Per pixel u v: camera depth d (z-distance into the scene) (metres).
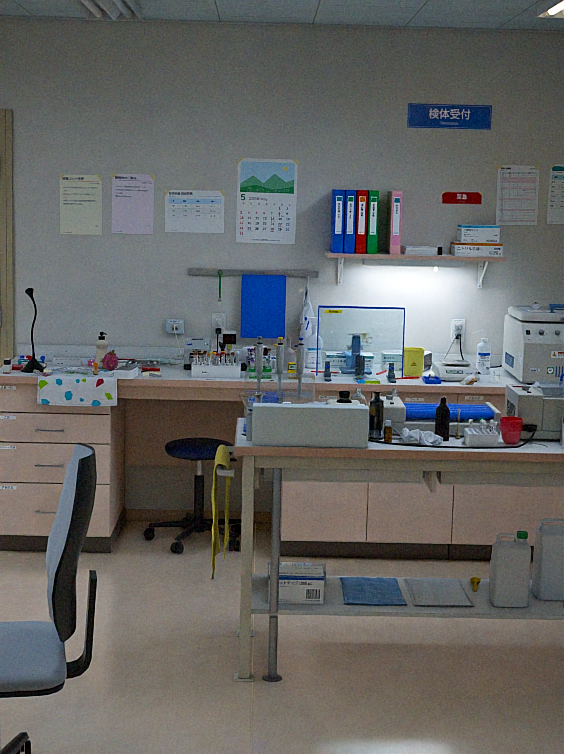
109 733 4.116
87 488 3.405
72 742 4.044
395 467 4.487
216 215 6.496
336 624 5.197
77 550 3.432
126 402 6.596
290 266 6.539
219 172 6.465
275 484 4.490
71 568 3.439
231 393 5.987
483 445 4.529
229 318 6.574
